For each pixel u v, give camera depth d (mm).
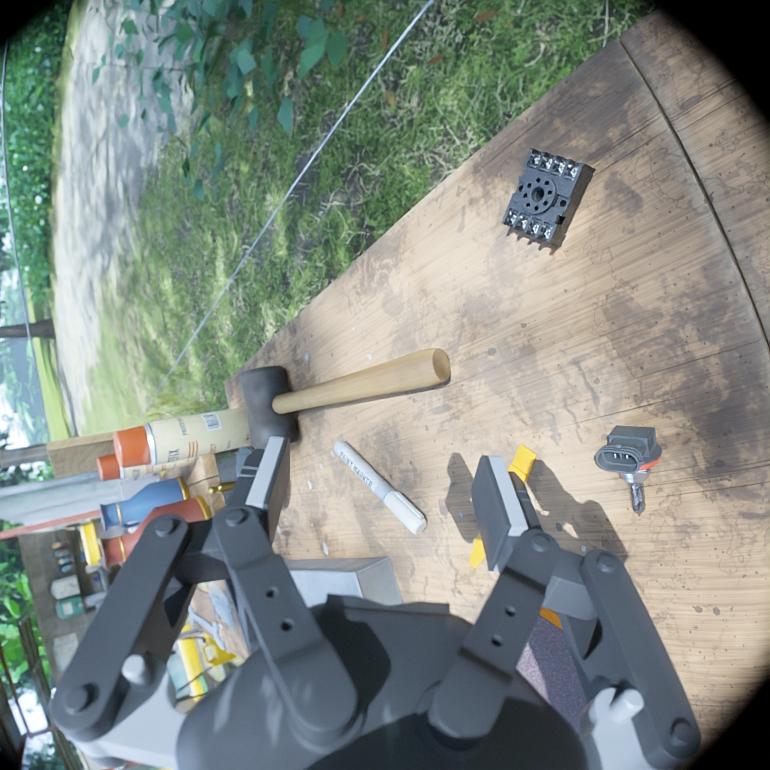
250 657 92
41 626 5484
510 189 298
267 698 83
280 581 101
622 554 270
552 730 80
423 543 423
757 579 206
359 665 90
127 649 87
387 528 466
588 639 116
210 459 998
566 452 294
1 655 5121
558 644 301
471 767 74
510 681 82
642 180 230
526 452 315
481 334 337
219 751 74
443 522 398
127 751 78
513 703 84
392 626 99
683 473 235
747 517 209
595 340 268
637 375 250
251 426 565
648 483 252
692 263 217
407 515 412
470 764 74
